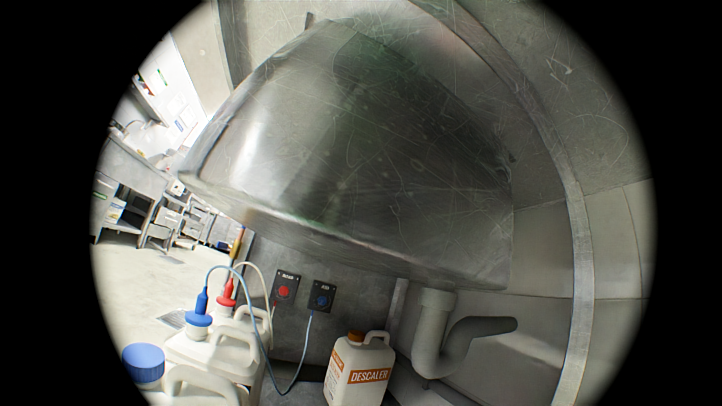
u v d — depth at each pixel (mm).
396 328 652
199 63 1449
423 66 164
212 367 159
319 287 581
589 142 140
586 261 175
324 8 106
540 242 323
